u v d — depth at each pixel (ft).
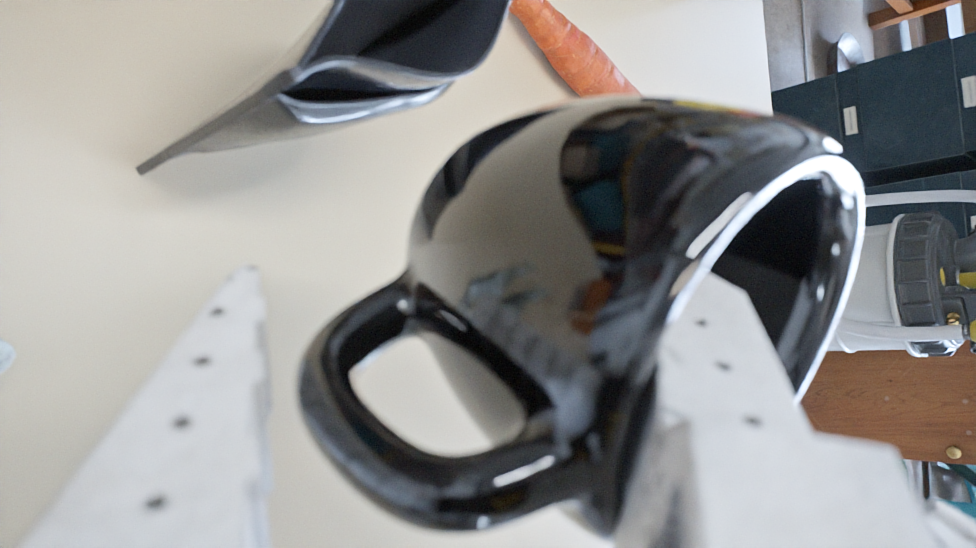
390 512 0.255
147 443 0.207
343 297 0.696
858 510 0.166
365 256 0.719
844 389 6.487
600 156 0.273
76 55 0.546
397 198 0.755
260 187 0.645
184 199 0.595
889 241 4.135
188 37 0.611
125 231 0.559
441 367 0.335
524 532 0.841
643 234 0.243
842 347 4.496
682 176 0.250
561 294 0.255
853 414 6.423
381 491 0.254
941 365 5.913
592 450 0.252
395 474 0.252
